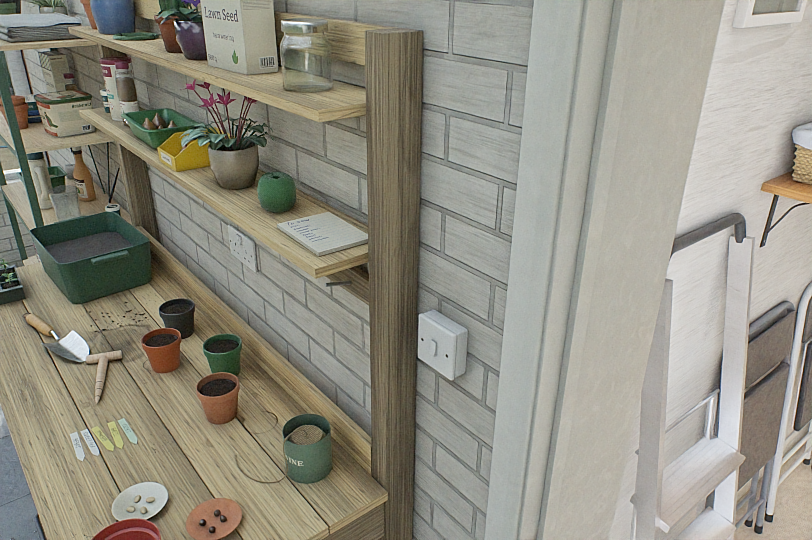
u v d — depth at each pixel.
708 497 1.815
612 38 0.712
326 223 1.110
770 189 1.434
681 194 0.963
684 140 0.910
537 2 0.705
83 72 2.462
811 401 2.110
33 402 1.417
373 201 0.969
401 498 1.245
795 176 1.445
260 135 1.277
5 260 3.649
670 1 0.768
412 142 0.941
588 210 0.802
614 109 0.752
